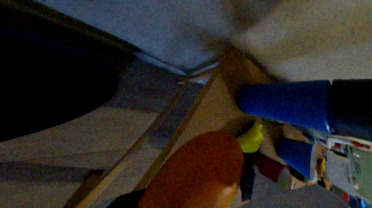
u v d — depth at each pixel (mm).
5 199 462
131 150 403
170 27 291
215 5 191
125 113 578
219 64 231
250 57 308
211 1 187
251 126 270
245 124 255
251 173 99
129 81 590
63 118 392
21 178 469
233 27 223
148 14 272
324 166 749
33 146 474
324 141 749
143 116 615
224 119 214
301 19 169
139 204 71
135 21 318
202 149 82
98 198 548
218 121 204
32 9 428
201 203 70
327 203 74
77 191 467
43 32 491
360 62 215
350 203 5396
